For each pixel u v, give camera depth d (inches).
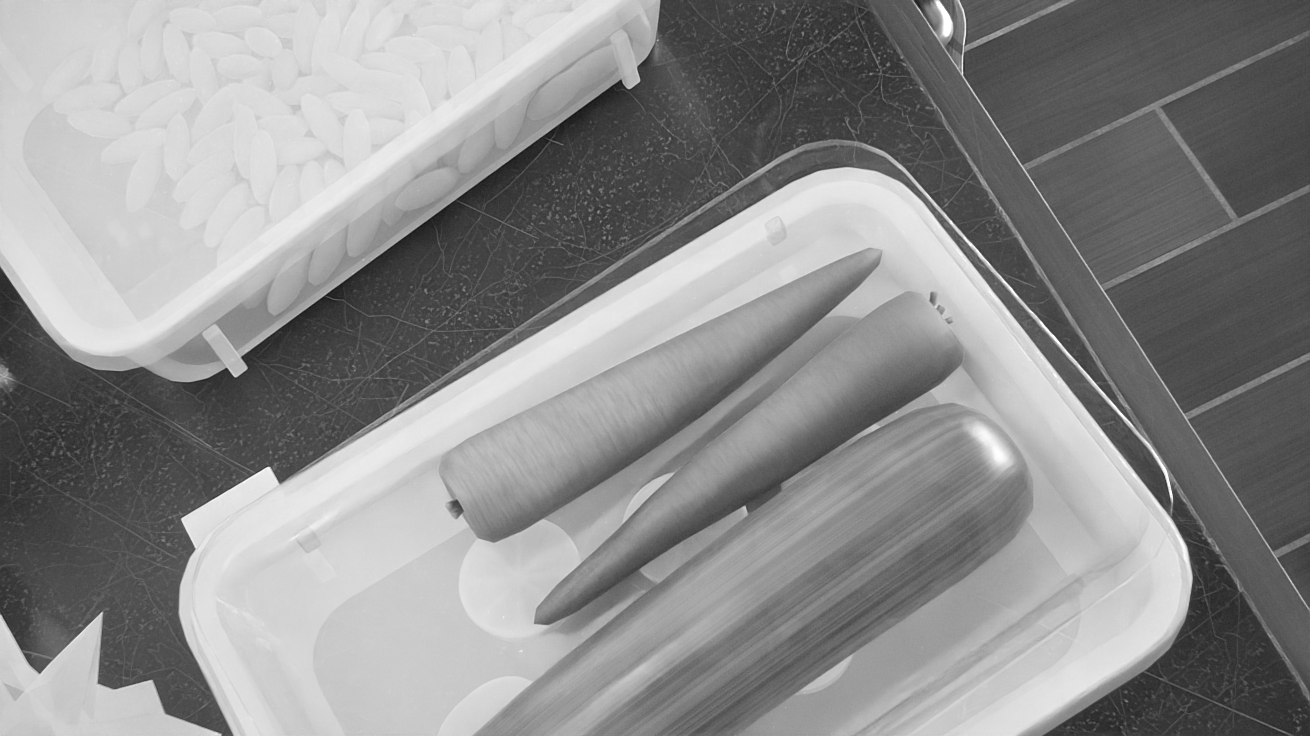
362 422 29.04
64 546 28.92
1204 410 65.83
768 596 22.73
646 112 30.55
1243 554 27.37
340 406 29.20
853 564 22.82
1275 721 25.30
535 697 22.98
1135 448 27.12
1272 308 66.96
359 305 29.87
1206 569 26.26
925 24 31.75
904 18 31.85
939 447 23.24
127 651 28.07
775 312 25.55
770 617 22.68
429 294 29.77
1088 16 72.85
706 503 24.65
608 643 23.00
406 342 29.49
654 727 22.56
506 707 23.30
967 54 72.92
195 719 27.49
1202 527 26.53
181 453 29.27
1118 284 68.17
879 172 29.51
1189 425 28.27
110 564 28.68
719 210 29.64
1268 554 27.32
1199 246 68.32
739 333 25.41
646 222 29.73
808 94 30.26
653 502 24.81
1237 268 67.76
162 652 27.98
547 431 24.85
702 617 22.74
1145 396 28.55
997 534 23.42
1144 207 69.25
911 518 22.94
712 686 22.61
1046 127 71.16
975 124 30.84
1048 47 72.54
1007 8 73.51
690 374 25.21
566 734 22.57
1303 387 65.62
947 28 37.71
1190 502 27.79
